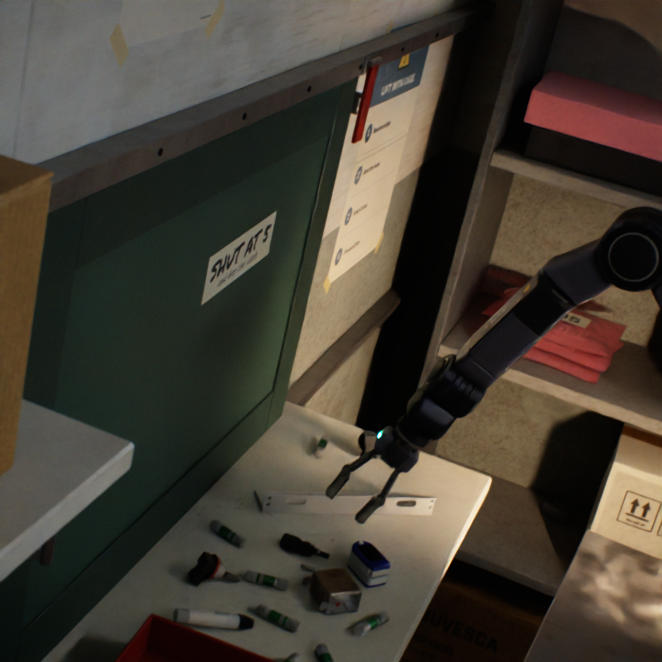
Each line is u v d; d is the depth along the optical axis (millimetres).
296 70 1568
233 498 1727
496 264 2704
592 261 1418
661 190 2244
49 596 1322
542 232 2650
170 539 1608
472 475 1934
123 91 1163
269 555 1625
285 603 1541
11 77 976
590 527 2455
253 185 1504
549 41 2484
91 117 1121
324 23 1639
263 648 1455
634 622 1668
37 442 681
